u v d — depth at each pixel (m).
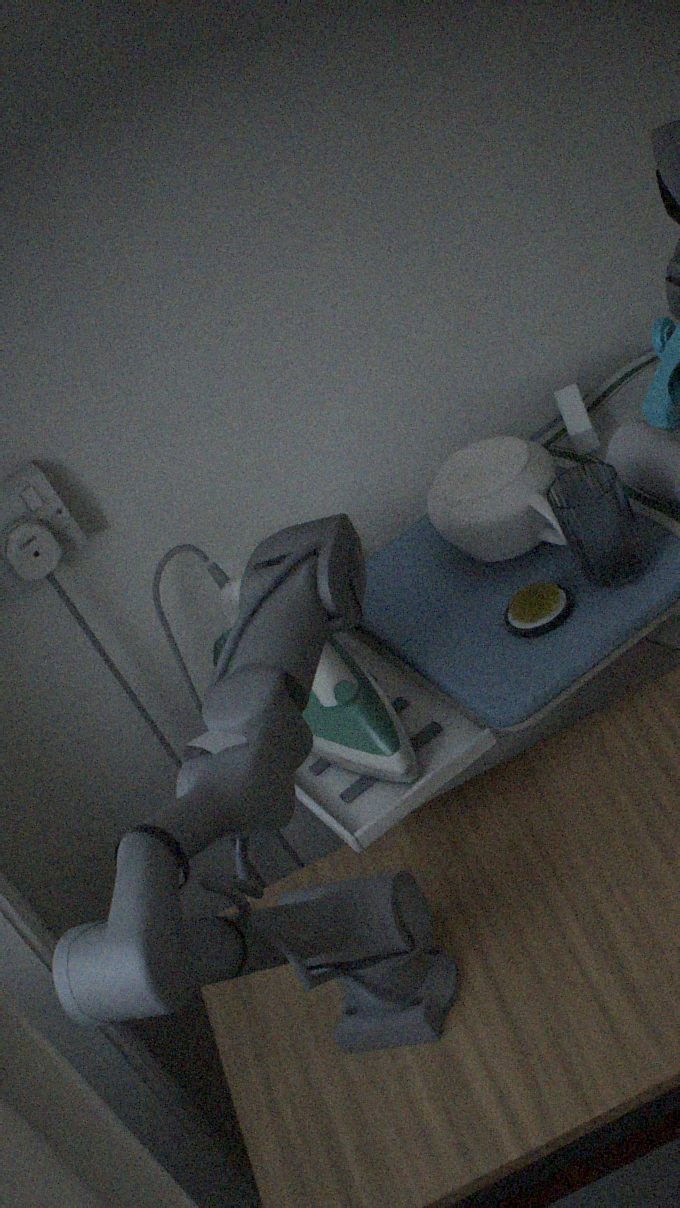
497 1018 1.569
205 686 1.919
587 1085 1.485
